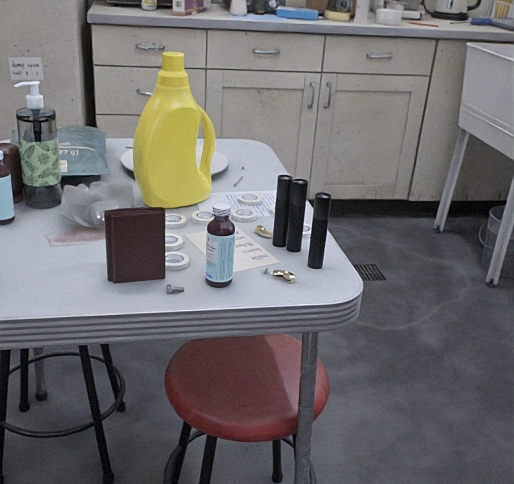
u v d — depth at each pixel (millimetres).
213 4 3029
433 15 3107
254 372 1204
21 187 1137
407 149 2955
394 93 2829
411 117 2886
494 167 3077
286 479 1574
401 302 2396
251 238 1079
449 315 2333
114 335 859
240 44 2614
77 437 1657
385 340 2158
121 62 2567
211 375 1191
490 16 3109
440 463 1657
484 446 1725
